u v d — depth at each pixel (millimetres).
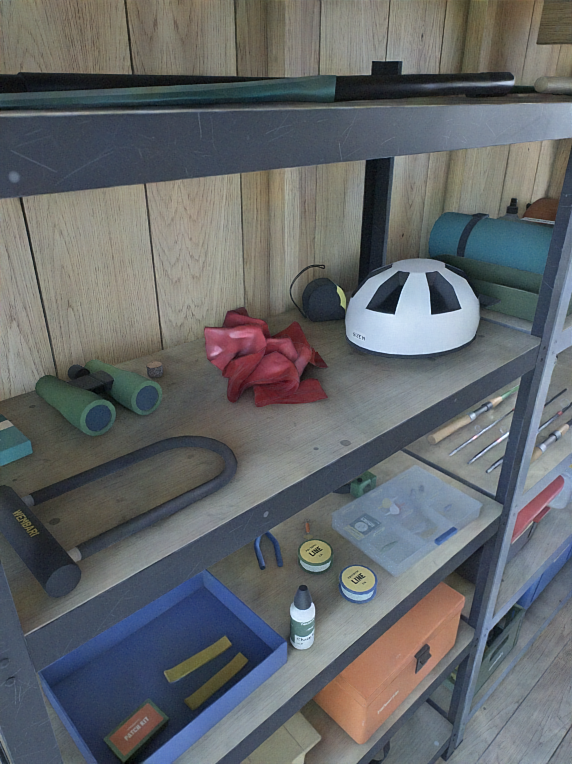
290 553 1110
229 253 1097
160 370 905
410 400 844
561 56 1675
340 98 670
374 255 1300
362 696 1102
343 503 1245
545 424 1524
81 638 521
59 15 765
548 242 1227
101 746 779
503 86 881
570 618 2074
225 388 875
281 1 943
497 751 1656
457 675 1533
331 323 1121
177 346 1017
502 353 997
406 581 1048
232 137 448
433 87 770
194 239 1032
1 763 1149
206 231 1043
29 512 573
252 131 458
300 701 871
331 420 792
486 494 1290
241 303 1161
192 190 995
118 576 537
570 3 1392
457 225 1373
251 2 948
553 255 999
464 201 1504
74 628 511
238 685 817
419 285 910
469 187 1497
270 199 1113
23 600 511
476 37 1332
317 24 1053
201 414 805
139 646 919
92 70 817
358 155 550
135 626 941
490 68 1460
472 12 1321
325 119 506
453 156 1466
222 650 908
